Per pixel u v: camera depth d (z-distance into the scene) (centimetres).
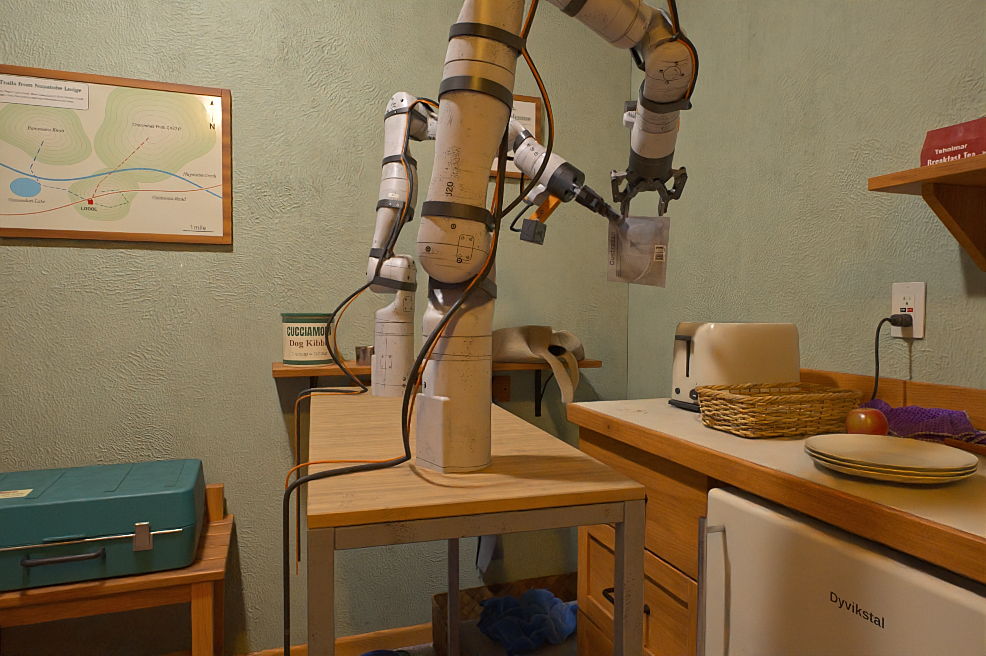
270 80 188.9
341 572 201.1
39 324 171.5
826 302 150.0
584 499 71.9
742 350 131.9
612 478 77.2
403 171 150.6
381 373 145.7
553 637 184.2
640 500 74.0
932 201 107.6
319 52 193.3
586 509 72.2
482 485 73.9
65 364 173.8
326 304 196.6
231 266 187.1
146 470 164.1
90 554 136.4
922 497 74.5
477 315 80.5
